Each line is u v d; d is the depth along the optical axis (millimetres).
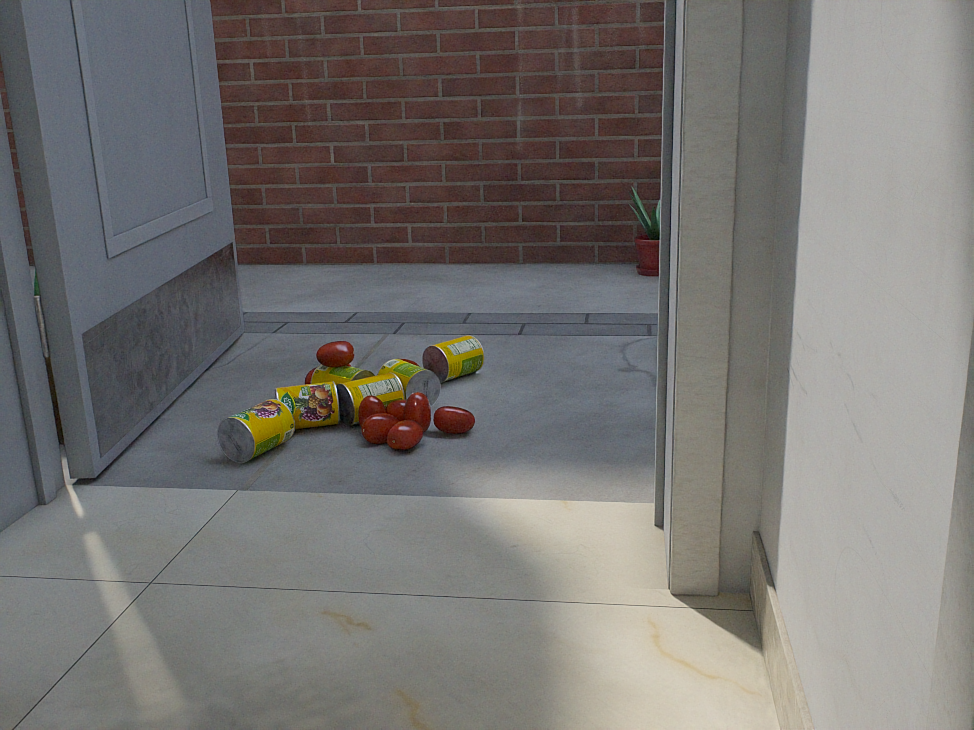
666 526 1199
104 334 1535
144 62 1736
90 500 1433
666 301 1209
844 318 683
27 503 1397
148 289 1730
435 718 922
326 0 2973
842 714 674
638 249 2885
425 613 1103
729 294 1017
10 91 1330
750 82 966
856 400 644
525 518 1332
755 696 940
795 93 896
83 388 1459
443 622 1084
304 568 1214
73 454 1482
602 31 2888
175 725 923
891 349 561
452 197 3092
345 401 1692
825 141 756
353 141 3085
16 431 1370
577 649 1025
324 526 1327
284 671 1003
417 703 945
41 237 1387
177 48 1913
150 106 1760
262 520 1351
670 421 1125
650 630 1056
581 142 2988
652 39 2875
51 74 1379
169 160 1853
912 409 518
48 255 1395
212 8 3027
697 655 1008
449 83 2992
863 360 627
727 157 978
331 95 3053
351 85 3036
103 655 1041
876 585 588
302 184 3148
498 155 3034
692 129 975
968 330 434
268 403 1601
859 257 641
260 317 2518
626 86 2923
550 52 2925
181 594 1161
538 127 2993
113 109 1594
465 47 2955
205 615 1113
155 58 1791
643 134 2956
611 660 1004
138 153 1698
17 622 1111
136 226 1681
